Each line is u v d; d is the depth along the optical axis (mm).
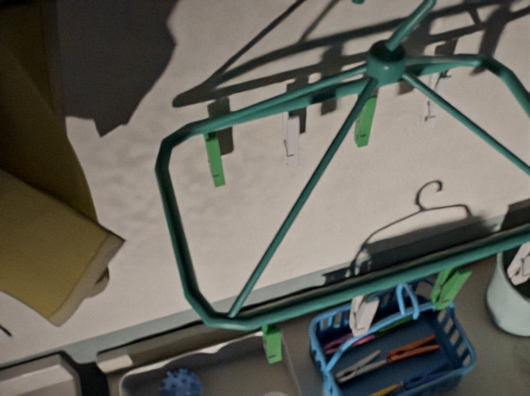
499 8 510
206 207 626
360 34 488
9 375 782
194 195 602
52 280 340
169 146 466
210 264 728
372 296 816
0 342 721
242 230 685
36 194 267
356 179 668
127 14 407
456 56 457
